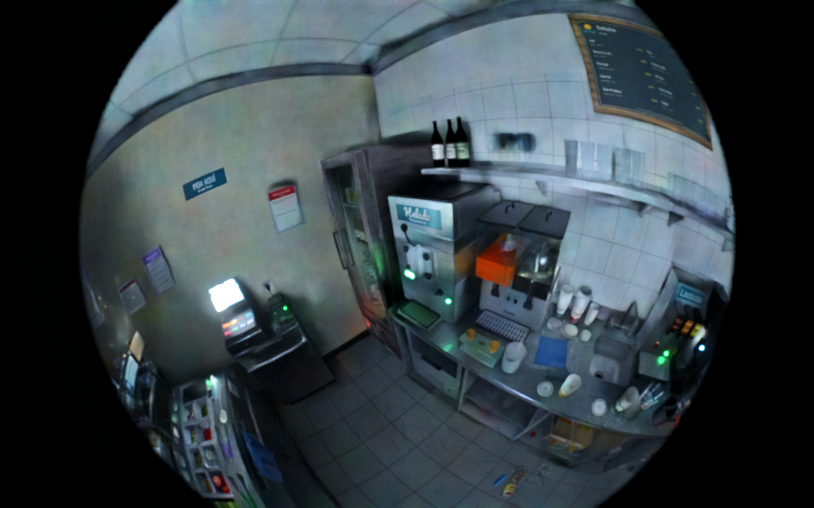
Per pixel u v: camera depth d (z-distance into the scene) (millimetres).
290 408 1272
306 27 612
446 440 1012
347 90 1394
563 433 613
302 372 1297
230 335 920
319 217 1550
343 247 1632
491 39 708
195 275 907
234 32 348
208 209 930
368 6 564
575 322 865
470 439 978
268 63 831
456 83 1025
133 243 447
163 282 686
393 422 1216
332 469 768
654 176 391
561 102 649
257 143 1071
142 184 458
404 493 602
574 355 688
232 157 972
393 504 504
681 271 283
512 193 1083
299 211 1420
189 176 768
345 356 1914
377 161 1062
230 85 737
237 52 527
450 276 945
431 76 1118
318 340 1753
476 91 962
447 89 1088
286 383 1200
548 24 427
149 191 525
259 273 1285
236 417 540
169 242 723
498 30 643
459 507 423
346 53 1081
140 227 498
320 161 1387
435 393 1439
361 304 1883
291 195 1348
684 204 230
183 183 744
